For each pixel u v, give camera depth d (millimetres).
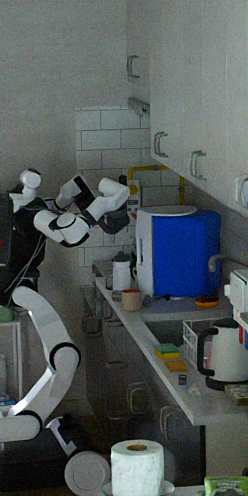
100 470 6097
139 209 6094
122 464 2900
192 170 5331
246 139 4614
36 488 6090
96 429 7047
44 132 6984
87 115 6997
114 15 6942
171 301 5964
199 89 5310
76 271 7138
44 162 7010
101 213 5696
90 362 7012
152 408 5210
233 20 4713
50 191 7042
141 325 5541
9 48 6880
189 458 4537
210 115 5141
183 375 4789
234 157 4796
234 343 4589
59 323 6170
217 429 4356
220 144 5000
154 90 6266
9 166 6983
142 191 7115
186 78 5544
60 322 6171
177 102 5751
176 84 5753
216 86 5018
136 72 6726
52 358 6175
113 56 6978
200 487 3024
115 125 7031
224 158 4948
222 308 5816
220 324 4605
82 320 6897
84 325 6816
